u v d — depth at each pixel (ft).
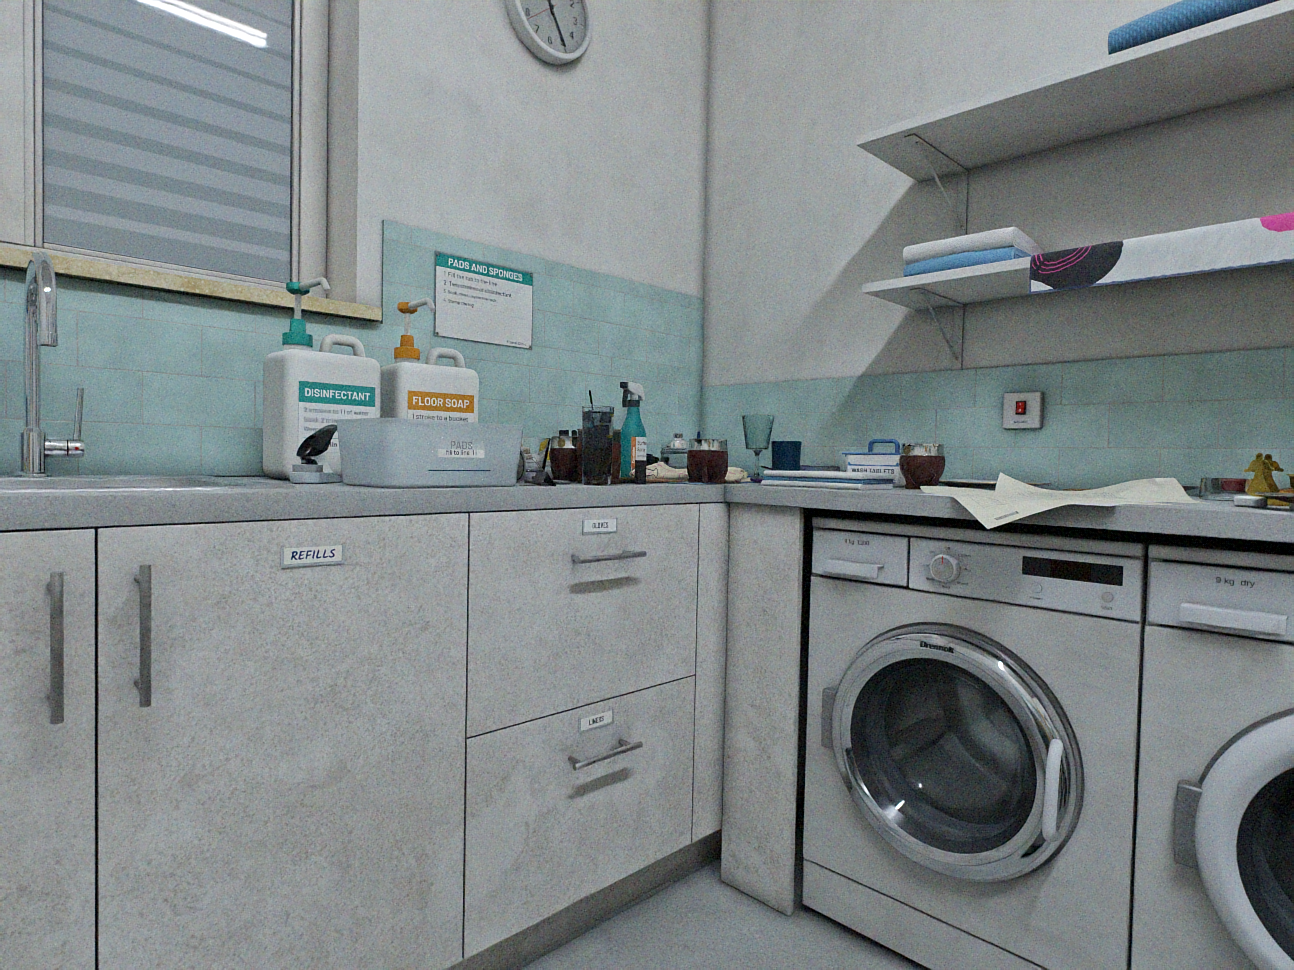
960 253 5.606
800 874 5.803
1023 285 5.662
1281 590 3.456
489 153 6.455
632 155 7.615
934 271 5.723
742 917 5.243
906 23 6.718
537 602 4.403
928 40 6.575
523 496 4.306
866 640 4.954
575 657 4.620
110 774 2.972
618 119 7.467
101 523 2.922
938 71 6.514
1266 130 4.956
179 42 5.383
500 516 4.202
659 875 5.536
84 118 5.019
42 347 4.387
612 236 7.467
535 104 6.768
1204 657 3.672
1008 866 4.182
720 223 8.250
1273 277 4.935
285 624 3.416
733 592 5.584
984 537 4.404
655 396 7.938
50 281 3.716
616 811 4.911
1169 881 3.779
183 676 3.137
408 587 3.830
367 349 5.744
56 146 4.922
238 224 5.693
